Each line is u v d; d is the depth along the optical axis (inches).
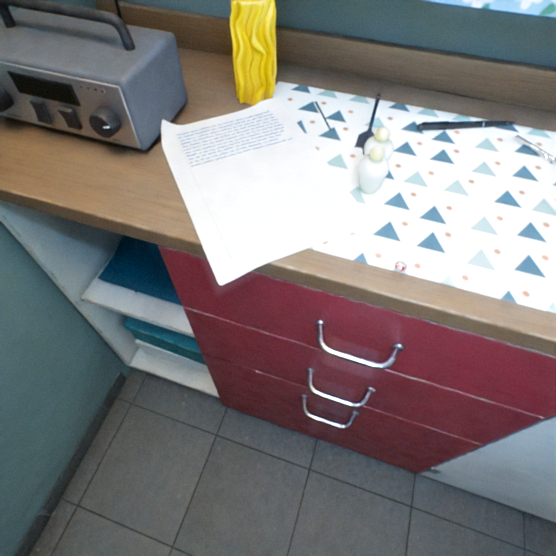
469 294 17.00
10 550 37.52
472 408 23.67
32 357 33.51
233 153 22.36
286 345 25.24
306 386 30.39
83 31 21.50
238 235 18.90
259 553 40.40
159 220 19.54
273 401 36.92
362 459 45.42
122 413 48.54
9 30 21.61
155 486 43.94
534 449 25.61
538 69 23.09
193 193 20.57
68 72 19.33
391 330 19.45
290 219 19.47
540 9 17.16
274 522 41.94
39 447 37.59
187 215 19.72
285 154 22.30
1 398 31.37
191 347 40.82
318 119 24.21
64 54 20.08
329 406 32.54
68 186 20.98
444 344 18.87
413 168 21.61
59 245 31.07
